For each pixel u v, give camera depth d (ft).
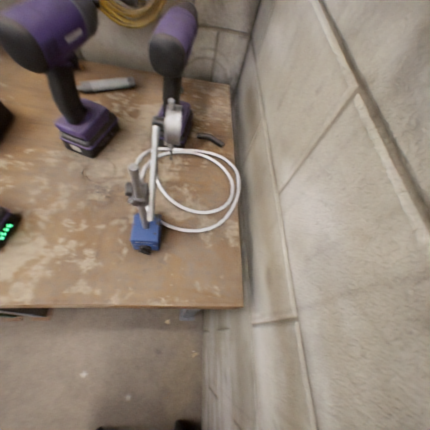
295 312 1.053
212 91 2.414
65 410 3.196
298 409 0.963
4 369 3.294
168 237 1.575
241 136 2.259
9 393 3.192
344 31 0.851
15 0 1.982
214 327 2.918
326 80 0.933
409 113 0.581
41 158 1.695
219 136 2.116
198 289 1.447
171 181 1.794
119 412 3.271
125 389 3.395
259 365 1.398
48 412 3.163
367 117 0.719
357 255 0.707
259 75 1.822
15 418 3.094
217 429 2.360
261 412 1.325
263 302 1.412
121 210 1.609
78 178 1.670
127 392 3.383
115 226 1.548
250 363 1.552
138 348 3.655
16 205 1.501
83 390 3.317
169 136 1.081
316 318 0.883
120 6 1.800
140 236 1.368
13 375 3.279
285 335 1.111
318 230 0.913
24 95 1.949
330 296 0.814
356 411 0.677
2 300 1.249
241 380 1.714
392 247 0.596
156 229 1.406
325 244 0.863
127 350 3.618
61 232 1.468
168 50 1.219
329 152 0.881
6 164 1.626
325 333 0.826
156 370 3.561
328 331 0.811
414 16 0.596
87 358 3.490
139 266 1.452
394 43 0.642
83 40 1.307
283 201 1.242
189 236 1.605
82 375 3.390
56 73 1.295
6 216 1.347
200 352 3.772
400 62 0.619
